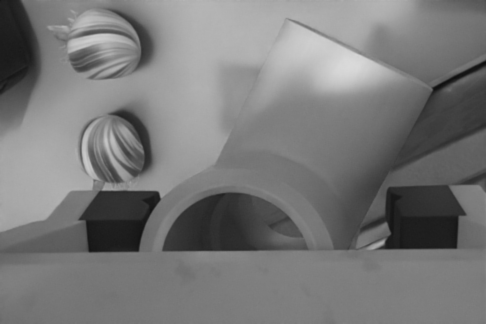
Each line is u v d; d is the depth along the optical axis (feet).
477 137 1.142
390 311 0.208
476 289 0.219
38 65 1.629
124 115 1.625
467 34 1.375
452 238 0.363
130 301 0.219
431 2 1.368
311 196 0.335
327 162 0.382
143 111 1.609
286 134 0.384
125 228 0.370
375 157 0.390
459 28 1.374
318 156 0.381
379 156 0.391
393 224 0.399
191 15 1.495
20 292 0.227
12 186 1.778
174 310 0.213
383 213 1.233
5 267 0.244
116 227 0.370
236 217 0.467
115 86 1.602
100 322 0.208
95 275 0.236
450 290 0.219
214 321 0.206
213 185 0.328
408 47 1.411
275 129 0.387
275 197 0.324
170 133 1.614
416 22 1.389
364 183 0.394
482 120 1.153
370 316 0.206
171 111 1.592
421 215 0.362
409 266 0.235
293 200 0.323
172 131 1.610
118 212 0.379
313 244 0.323
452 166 1.171
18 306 0.218
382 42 1.420
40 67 1.630
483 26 1.362
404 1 1.380
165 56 1.545
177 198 0.332
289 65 0.387
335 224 0.349
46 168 1.733
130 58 1.443
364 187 0.396
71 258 0.252
